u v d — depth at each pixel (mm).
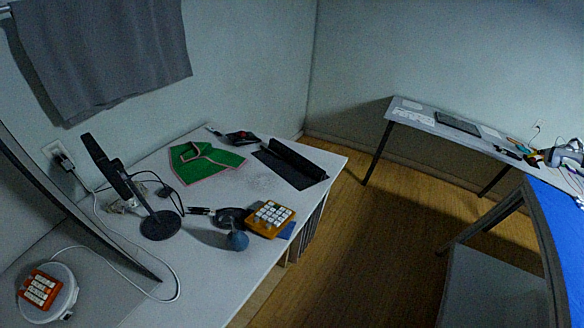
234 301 451
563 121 901
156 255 528
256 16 921
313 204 671
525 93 981
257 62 1166
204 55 837
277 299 1125
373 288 1161
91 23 341
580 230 434
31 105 397
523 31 705
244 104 1292
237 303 448
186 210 645
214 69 937
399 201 1686
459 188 1831
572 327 226
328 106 2027
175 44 588
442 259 1278
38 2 213
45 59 316
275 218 591
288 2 1032
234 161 817
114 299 424
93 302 410
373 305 1083
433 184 1860
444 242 1380
